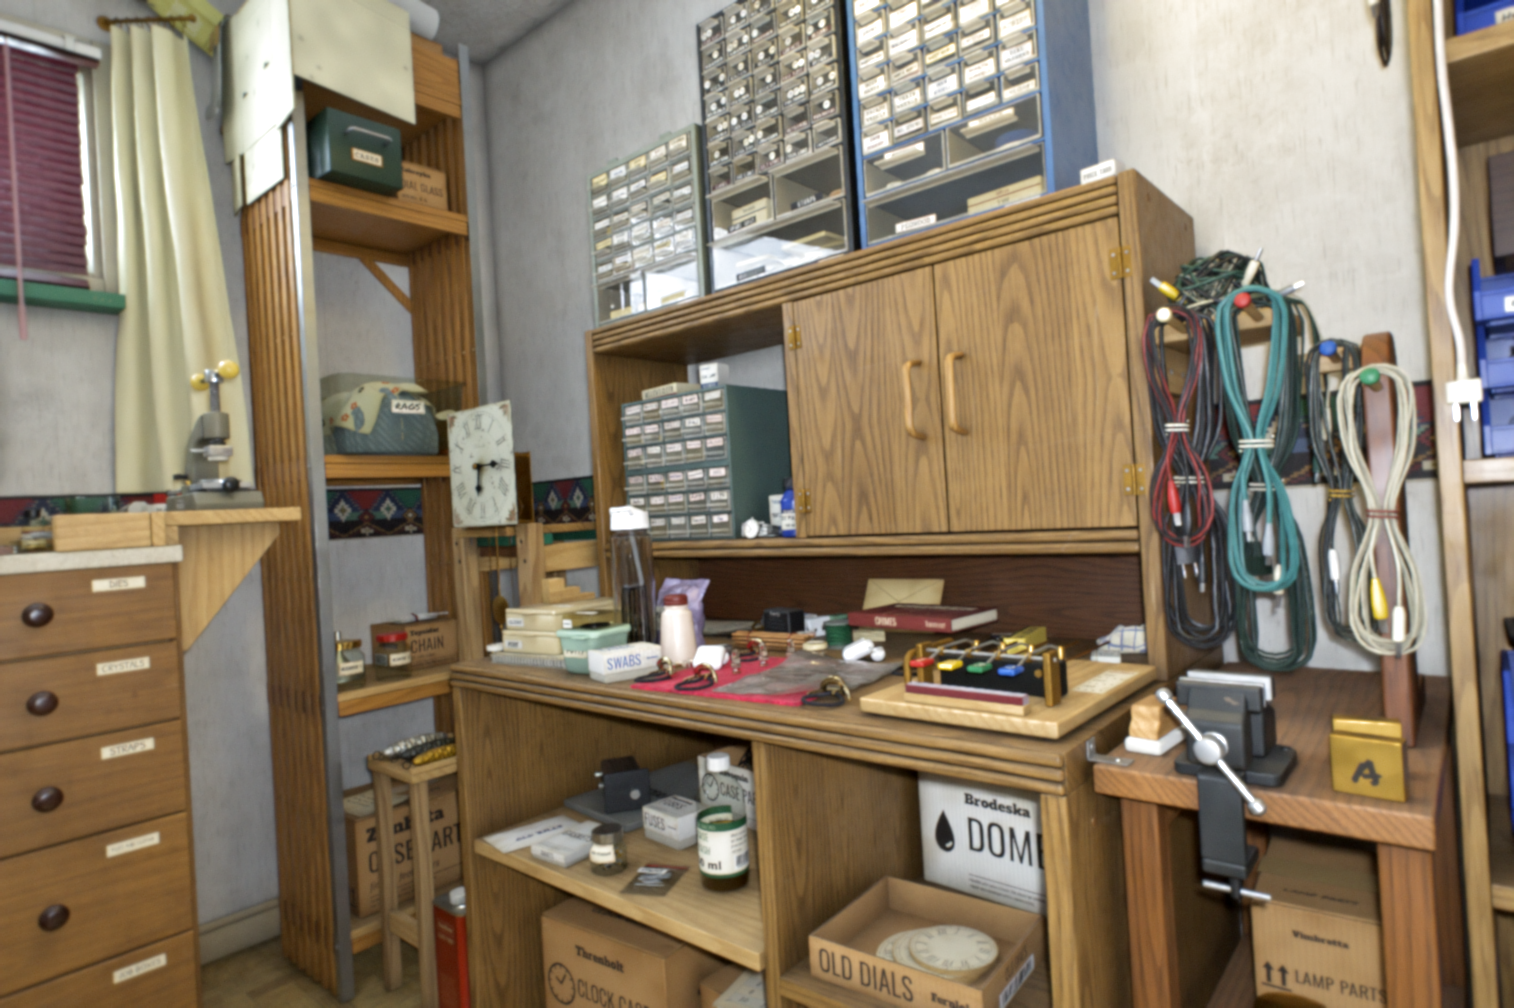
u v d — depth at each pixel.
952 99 1.195
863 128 1.297
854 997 0.958
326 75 1.656
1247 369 1.199
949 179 1.221
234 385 1.807
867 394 1.268
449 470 1.862
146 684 1.242
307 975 1.749
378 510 2.164
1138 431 1.014
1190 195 1.240
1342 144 1.118
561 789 1.583
